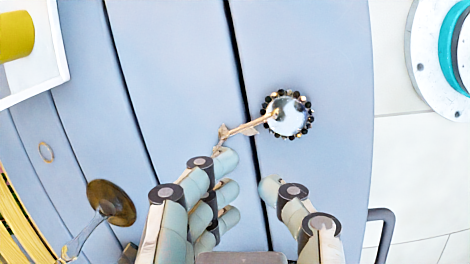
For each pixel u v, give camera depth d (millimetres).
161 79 217
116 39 209
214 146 234
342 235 252
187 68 209
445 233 856
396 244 923
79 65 227
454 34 483
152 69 215
